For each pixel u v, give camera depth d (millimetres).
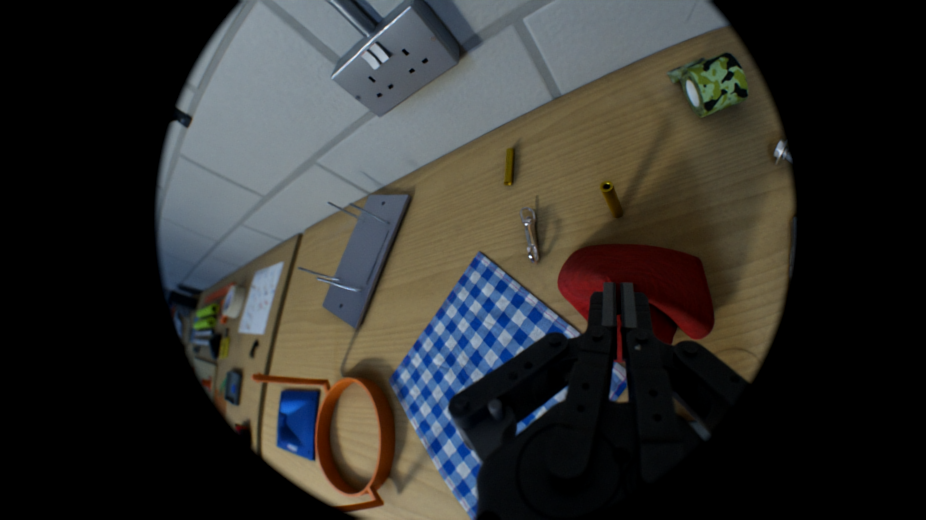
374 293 477
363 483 329
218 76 354
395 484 305
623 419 83
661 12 302
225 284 1126
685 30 318
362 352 434
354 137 485
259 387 592
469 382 311
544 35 339
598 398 87
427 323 384
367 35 312
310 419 433
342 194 638
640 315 128
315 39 331
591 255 250
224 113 416
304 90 396
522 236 354
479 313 342
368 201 596
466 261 390
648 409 79
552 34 337
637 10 304
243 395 632
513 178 403
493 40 345
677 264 215
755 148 236
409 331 396
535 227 349
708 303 201
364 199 636
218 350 871
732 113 261
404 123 462
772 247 200
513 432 101
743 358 184
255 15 289
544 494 69
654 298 159
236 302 859
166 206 651
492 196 412
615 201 266
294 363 538
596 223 306
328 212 706
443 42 308
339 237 632
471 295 360
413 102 426
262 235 816
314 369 490
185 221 728
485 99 425
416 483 292
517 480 74
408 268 453
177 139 448
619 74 370
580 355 111
